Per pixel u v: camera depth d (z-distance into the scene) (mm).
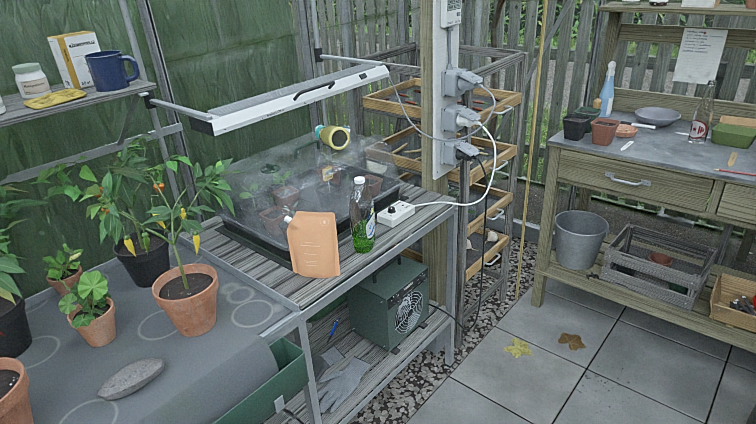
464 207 1840
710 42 1931
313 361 1745
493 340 2216
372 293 1670
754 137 1779
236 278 1400
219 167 1067
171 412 1011
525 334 2238
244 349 1139
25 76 1122
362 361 1733
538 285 2331
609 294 2114
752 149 1796
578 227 2372
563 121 1958
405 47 2124
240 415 1052
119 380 1025
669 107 2116
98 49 1216
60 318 1288
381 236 1531
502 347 2175
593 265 2302
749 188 1603
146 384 1072
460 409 1904
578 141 1961
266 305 1286
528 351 2140
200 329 1187
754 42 1844
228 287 1365
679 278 1957
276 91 1420
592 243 2181
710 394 1898
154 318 1265
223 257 1478
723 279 2037
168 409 1011
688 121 2086
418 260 2174
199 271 1236
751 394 1885
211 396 1066
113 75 1149
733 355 2060
